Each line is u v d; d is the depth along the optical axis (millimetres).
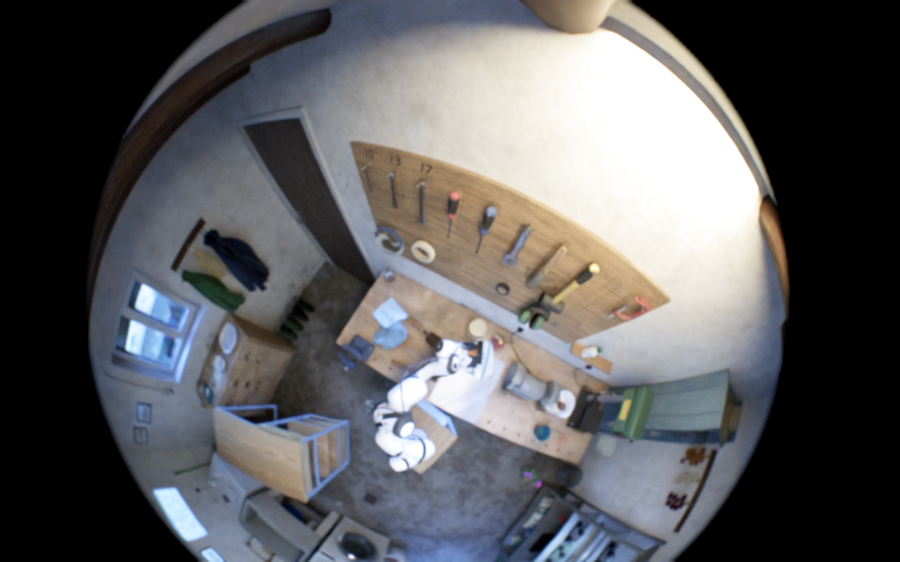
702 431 407
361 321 1429
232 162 885
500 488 1699
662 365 682
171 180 454
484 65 258
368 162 674
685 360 527
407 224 929
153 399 513
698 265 276
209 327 1244
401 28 207
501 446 1888
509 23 143
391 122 495
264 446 984
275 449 990
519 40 173
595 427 1018
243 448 941
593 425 1024
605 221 429
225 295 1235
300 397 2006
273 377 1873
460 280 1140
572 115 268
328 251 2161
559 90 236
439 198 688
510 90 290
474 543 1391
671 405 612
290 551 695
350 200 1011
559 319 928
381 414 804
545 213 517
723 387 271
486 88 309
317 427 1508
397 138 545
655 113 137
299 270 2239
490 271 917
